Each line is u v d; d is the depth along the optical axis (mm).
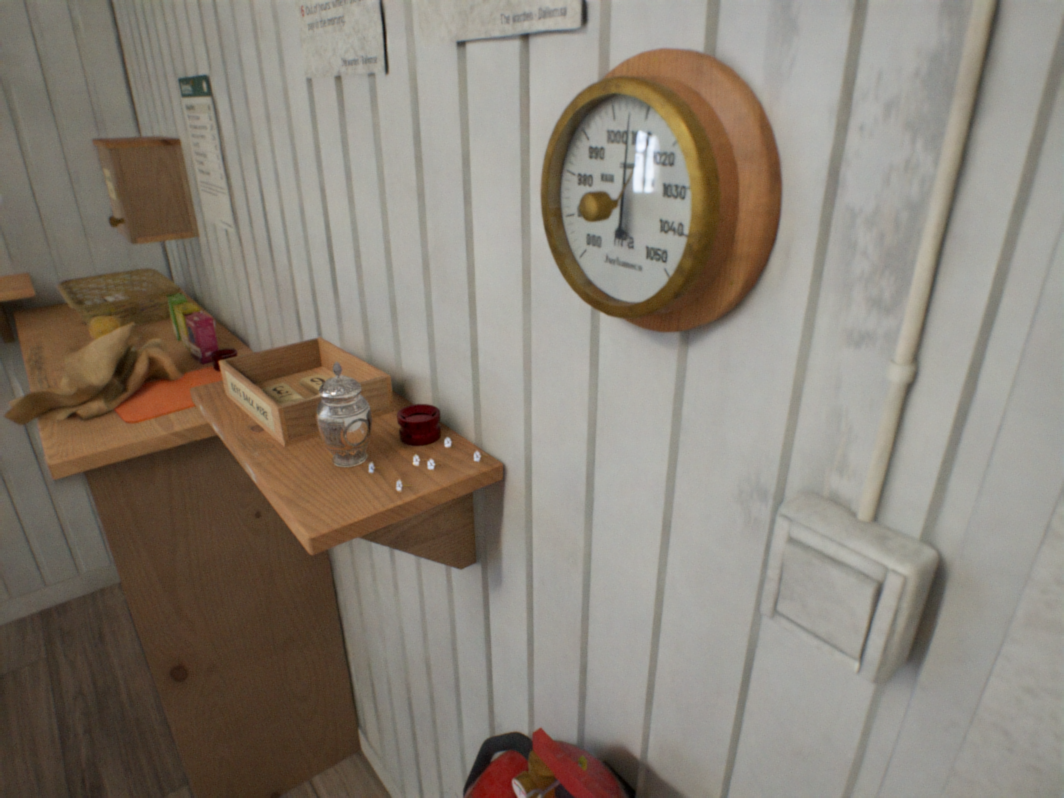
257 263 1152
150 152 1326
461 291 638
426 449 683
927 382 320
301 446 689
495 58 508
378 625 1148
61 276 1677
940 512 338
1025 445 293
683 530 483
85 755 1466
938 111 285
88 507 1890
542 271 532
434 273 670
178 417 1029
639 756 608
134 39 1457
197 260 1518
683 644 516
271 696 1284
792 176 346
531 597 700
